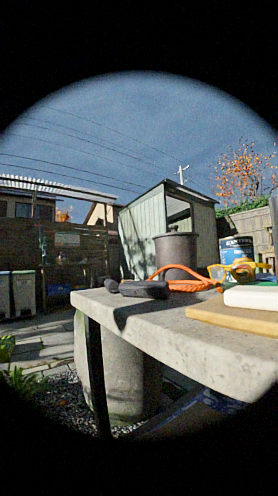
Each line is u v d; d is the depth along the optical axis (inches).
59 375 39.63
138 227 125.84
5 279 81.50
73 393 33.12
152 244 113.00
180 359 4.97
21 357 46.78
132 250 132.67
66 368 42.90
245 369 3.39
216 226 144.00
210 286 14.59
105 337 24.96
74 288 113.82
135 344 6.96
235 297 5.21
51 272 121.24
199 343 4.54
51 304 119.36
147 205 116.96
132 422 24.83
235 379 3.55
